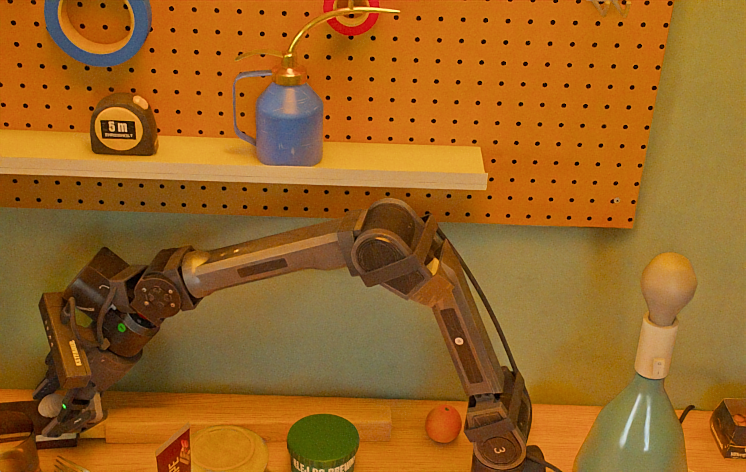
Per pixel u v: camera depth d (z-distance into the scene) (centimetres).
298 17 128.2
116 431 147.6
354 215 125.5
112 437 148.1
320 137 129.3
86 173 127.6
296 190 139.6
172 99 133.5
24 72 131.9
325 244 124.1
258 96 133.2
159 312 131.8
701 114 136.5
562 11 127.6
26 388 158.6
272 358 155.8
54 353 133.4
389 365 156.2
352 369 156.6
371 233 120.4
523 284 149.2
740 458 150.1
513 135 135.5
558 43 129.5
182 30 129.1
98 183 139.3
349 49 130.1
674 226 144.5
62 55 130.8
